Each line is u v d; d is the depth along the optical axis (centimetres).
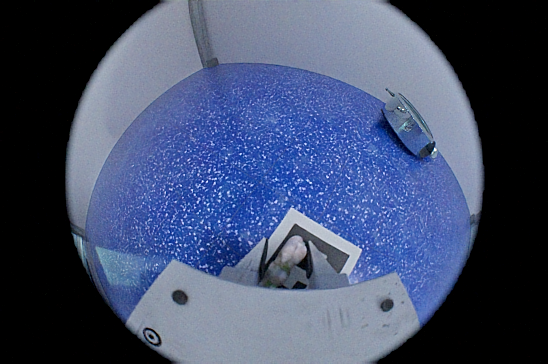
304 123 16.5
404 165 13.2
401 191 11.4
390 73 14.6
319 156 13.9
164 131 18.2
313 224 10.7
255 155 14.2
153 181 13.3
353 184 12.3
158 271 8.0
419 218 9.4
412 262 7.1
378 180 12.3
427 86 8.4
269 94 20.6
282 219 11.1
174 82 33.6
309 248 8.4
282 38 21.9
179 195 12.3
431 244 7.0
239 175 13.2
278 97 19.9
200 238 10.3
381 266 8.0
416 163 13.3
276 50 26.3
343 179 12.6
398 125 13.0
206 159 14.3
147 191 12.6
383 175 12.6
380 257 8.5
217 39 27.5
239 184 12.7
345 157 13.8
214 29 22.8
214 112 18.9
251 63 33.3
